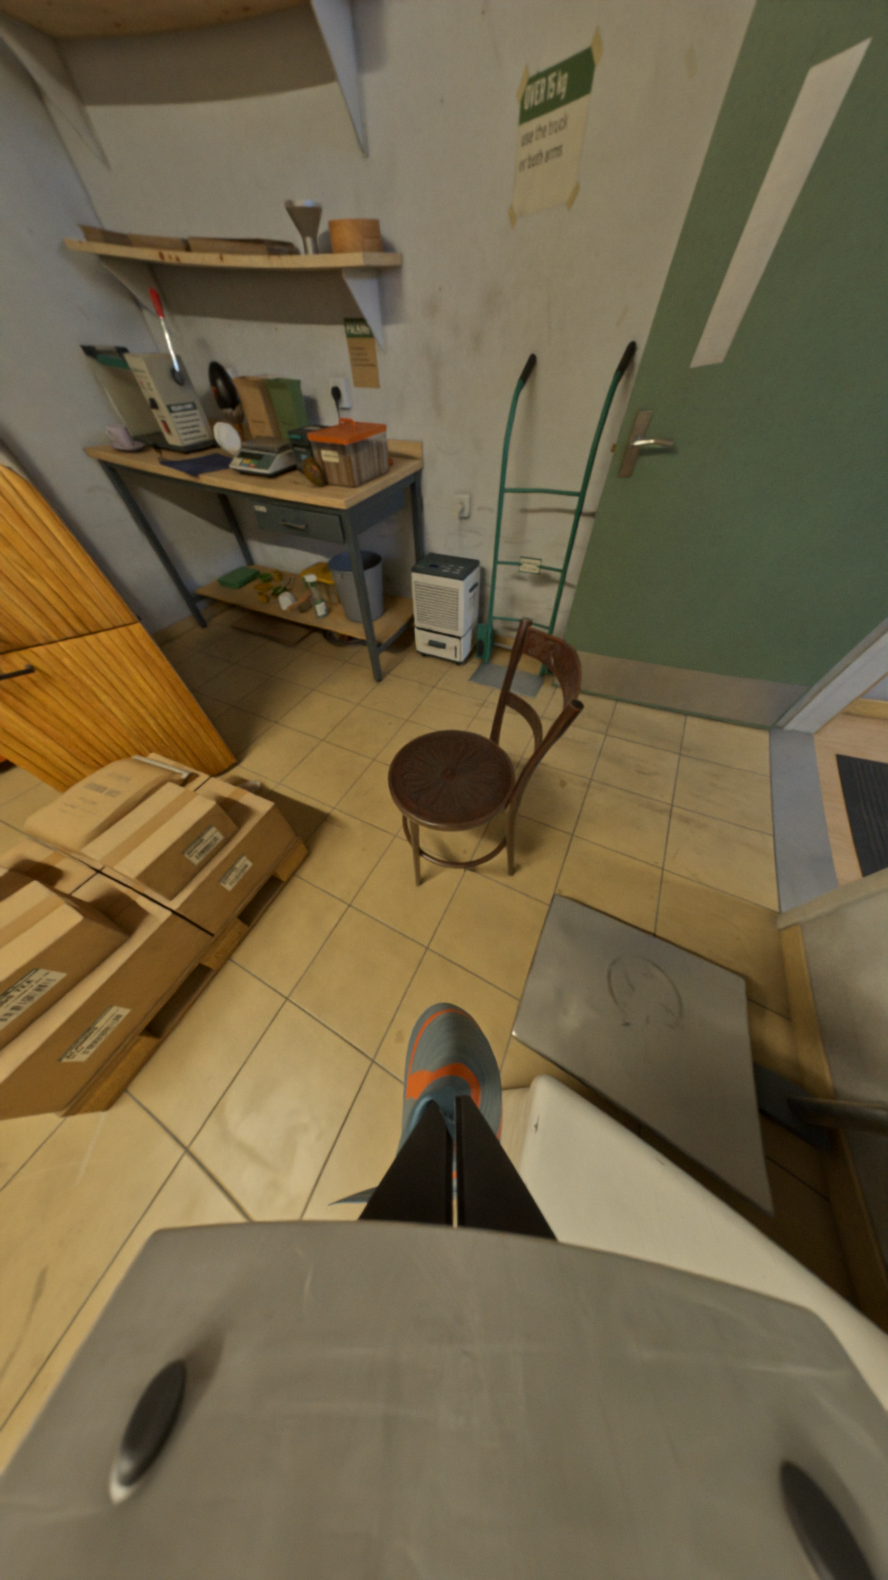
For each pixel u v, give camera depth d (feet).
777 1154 3.178
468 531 6.801
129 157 6.158
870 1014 3.112
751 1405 0.219
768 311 3.776
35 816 3.698
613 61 4.096
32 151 6.306
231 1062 3.609
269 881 4.676
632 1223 1.089
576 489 5.730
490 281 4.974
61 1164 3.351
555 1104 1.218
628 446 4.517
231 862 3.761
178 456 6.763
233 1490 0.199
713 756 5.764
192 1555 0.191
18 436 6.436
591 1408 0.211
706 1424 0.212
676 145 4.129
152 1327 0.236
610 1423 0.209
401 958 4.085
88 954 2.988
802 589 4.782
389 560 7.931
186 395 6.682
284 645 8.517
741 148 3.494
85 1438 0.215
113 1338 0.236
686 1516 0.196
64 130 6.406
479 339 5.275
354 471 5.372
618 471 4.689
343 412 6.557
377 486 5.635
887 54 3.244
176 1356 0.227
